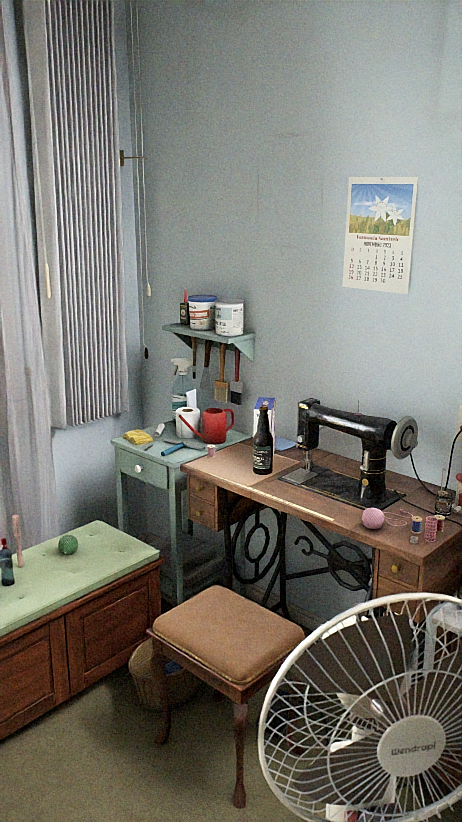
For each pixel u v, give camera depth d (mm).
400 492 2213
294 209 2420
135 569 2436
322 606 2756
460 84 1955
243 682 1911
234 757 2203
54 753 2221
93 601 2333
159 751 2225
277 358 2623
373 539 1942
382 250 2221
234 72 2463
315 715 2371
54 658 2264
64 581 2282
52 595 2215
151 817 2002
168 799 2058
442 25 1953
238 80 2459
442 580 1991
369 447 2099
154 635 2119
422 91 2030
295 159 2372
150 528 3420
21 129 2544
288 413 2648
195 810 2023
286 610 2812
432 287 2141
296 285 2487
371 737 877
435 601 1986
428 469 2294
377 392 2359
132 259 3024
